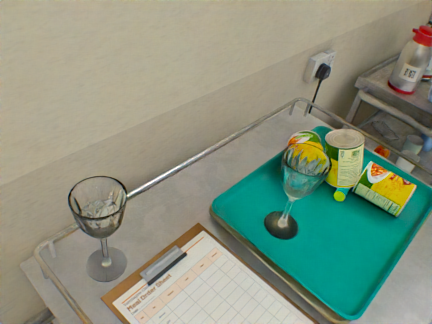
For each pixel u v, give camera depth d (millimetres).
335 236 728
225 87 934
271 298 637
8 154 591
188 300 616
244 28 858
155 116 801
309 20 1056
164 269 645
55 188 707
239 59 912
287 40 1029
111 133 734
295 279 632
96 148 727
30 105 573
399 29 1717
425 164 1729
